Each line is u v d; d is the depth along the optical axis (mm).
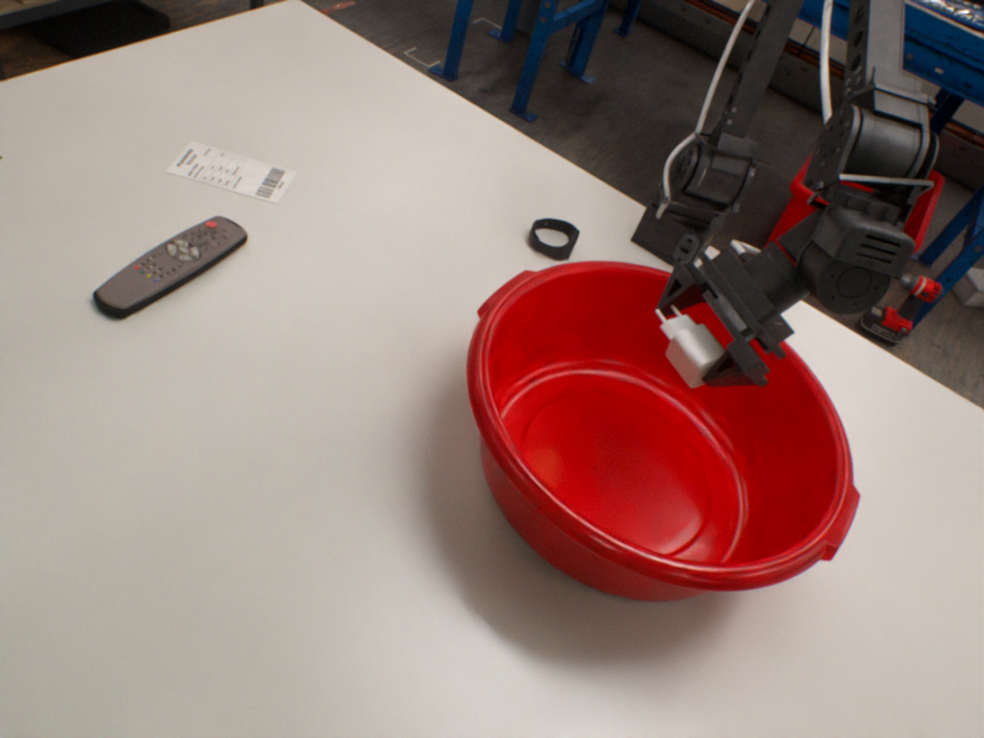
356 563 689
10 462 675
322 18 1354
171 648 604
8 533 634
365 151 1116
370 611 662
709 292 676
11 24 1952
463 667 649
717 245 2517
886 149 596
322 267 933
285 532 692
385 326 892
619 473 824
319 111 1157
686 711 670
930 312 2552
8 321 773
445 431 811
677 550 776
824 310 2415
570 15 2658
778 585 781
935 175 2576
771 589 776
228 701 589
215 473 715
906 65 2061
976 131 2653
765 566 620
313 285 909
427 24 3087
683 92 3231
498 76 2936
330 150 1097
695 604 743
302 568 673
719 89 3338
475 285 977
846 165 607
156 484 693
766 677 709
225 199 974
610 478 816
